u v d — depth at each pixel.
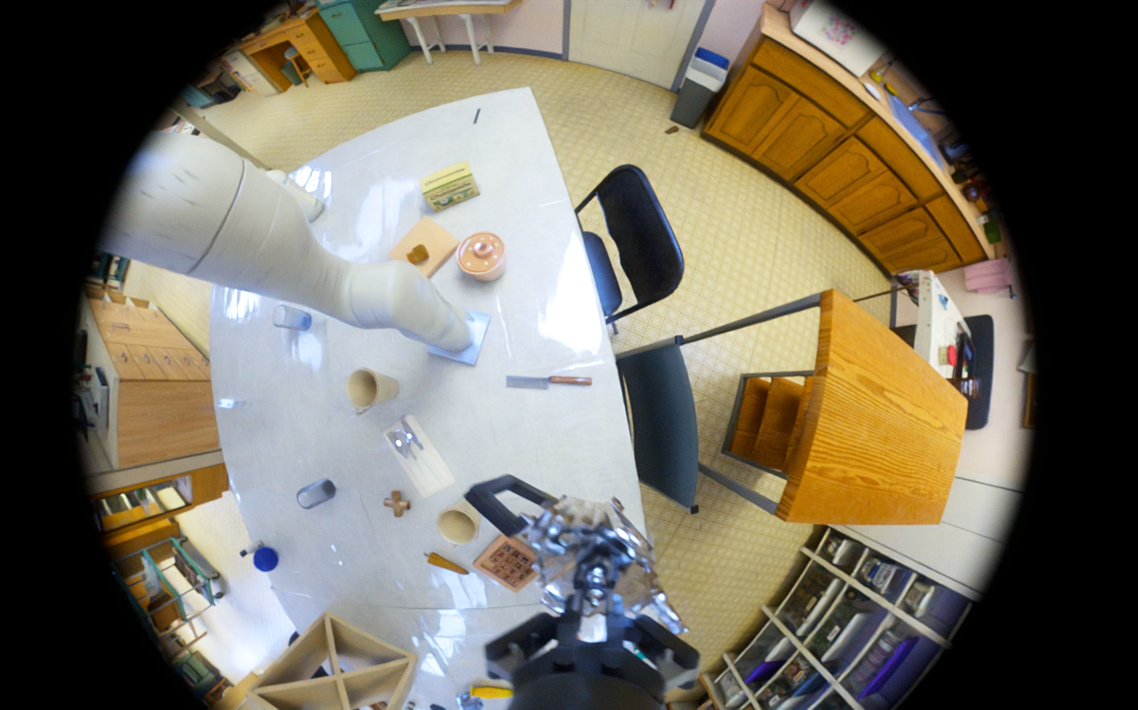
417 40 1.205
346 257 0.600
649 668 0.092
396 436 0.591
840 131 0.700
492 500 0.207
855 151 0.737
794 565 1.360
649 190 0.557
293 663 0.389
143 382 0.610
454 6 0.780
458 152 0.601
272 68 0.997
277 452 0.601
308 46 0.828
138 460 0.595
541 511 0.606
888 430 0.365
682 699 1.363
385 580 0.605
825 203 1.192
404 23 1.010
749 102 0.877
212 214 0.067
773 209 1.348
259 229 0.099
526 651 0.124
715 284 1.347
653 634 0.120
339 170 0.598
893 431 0.365
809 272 1.351
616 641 0.114
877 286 1.356
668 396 0.636
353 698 0.427
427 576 0.605
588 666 0.099
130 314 0.817
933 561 0.492
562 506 0.263
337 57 1.045
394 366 0.603
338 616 0.604
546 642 0.139
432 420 0.604
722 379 1.350
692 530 1.353
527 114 0.601
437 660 0.606
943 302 0.613
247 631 1.339
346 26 0.781
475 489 0.204
